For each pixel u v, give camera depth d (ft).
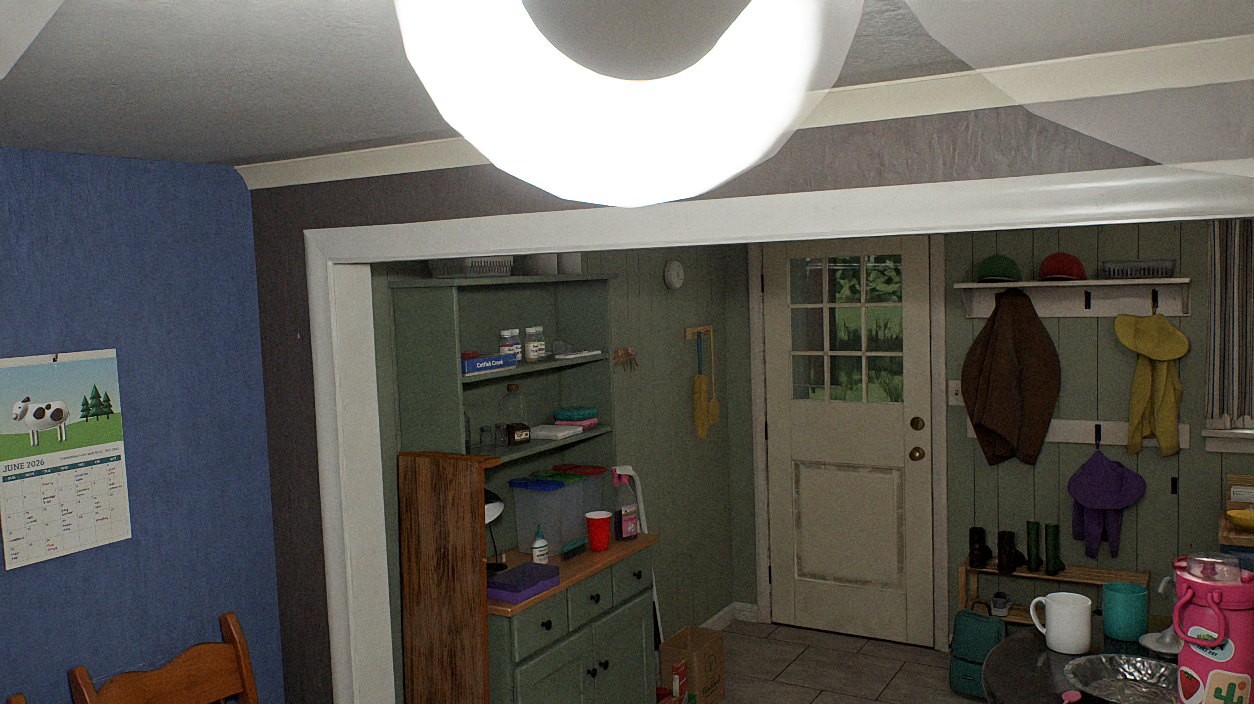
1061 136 5.327
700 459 16.048
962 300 14.801
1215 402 12.811
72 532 7.259
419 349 9.903
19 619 6.990
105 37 4.006
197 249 8.169
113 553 7.577
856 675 14.631
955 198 5.585
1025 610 14.296
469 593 9.342
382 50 4.412
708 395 15.650
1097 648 6.361
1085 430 14.046
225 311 8.403
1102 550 14.130
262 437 8.739
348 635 8.436
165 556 7.950
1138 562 13.908
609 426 12.114
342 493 8.316
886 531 15.712
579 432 11.638
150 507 7.834
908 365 15.294
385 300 10.001
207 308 8.254
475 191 7.363
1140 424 13.514
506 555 11.408
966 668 13.608
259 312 8.685
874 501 15.768
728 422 16.946
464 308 10.923
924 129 5.686
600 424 12.234
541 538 10.966
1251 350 12.579
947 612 15.272
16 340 6.953
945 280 14.899
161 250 7.893
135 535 7.729
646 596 11.894
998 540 13.896
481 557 9.269
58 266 7.198
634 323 14.214
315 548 8.590
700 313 15.995
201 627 8.237
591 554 11.320
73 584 7.316
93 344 7.427
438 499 9.476
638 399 14.333
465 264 9.910
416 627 9.708
